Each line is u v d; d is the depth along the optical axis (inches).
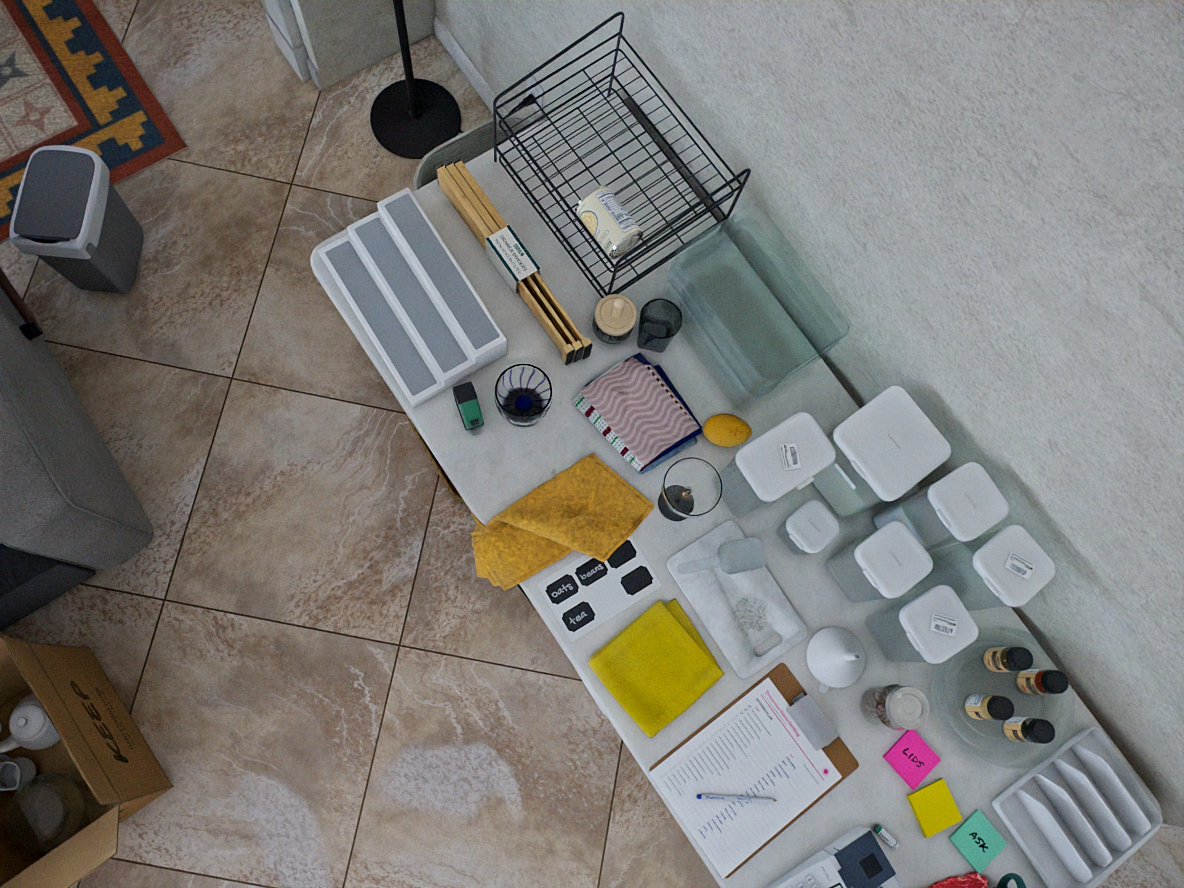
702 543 67.89
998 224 49.64
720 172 68.93
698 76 67.05
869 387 70.68
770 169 65.73
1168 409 46.58
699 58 65.63
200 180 103.52
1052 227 46.54
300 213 103.57
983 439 61.69
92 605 90.76
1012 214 48.37
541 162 75.23
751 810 63.47
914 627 60.60
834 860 61.13
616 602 66.49
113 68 105.95
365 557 94.36
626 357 71.48
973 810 64.97
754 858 62.84
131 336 98.15
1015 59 42.86
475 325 67.48
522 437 69.08
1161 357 45.15
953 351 59.20
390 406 98.71
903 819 64.38
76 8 107.55
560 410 69.89
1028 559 58.85
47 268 99.27
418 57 110.16
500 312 71.51
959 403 61.77
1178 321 43.13
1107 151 41.37
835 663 64.92
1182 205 39.66
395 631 92.72
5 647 76.05
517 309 71.71
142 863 85.26
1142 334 45.38
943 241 54.19
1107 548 56.81
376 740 89.89
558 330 70.41
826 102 56.32
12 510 69.43
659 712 64.12
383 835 87.74
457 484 67.77
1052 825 62.63
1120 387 48.56
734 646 66.15
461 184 71.22
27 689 88.08
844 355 71.24
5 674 80.75
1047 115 43.06
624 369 69.92
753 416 71.16
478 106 109.15
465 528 96.05
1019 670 63.23
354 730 89.95
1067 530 59.28
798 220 66.28
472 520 96.33
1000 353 55.36
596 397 68.94
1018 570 58.51
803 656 66.71
